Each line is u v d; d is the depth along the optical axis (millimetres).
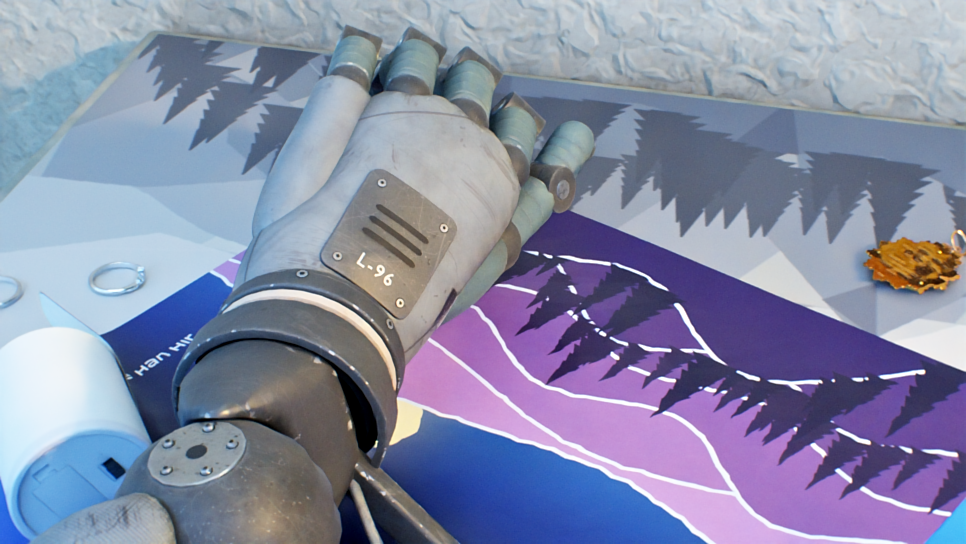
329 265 590
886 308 689
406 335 603
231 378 533
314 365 547
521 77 836
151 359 669
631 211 745
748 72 824
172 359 669
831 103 821
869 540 587
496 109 688
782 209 745
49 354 598
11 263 722
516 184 641
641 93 823
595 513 599
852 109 820
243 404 526
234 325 553
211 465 506
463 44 854
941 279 697
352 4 858
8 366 599
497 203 631
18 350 603
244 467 506
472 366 663
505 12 840
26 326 688
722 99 820
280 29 876
